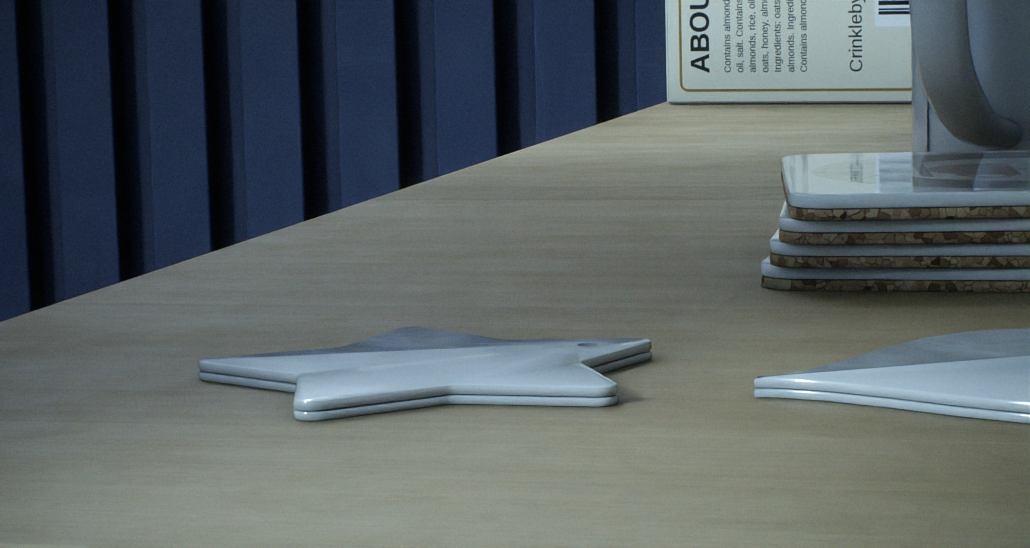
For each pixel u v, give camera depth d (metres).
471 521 0.305
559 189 0.735
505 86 1.508
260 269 0.560
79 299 0.517
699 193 0.712
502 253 0.579
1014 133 0.692
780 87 1.113
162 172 1.551
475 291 0.514
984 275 0.495
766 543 0.290
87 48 1.552
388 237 0.618
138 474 0.338
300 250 0.595
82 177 1.564
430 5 1.513
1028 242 0.490
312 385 0.386
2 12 1.562
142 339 0.459
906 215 0.490
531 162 0.833
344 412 0.375
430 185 0.758
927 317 0.463
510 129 1.511
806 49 1.106
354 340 0.452
